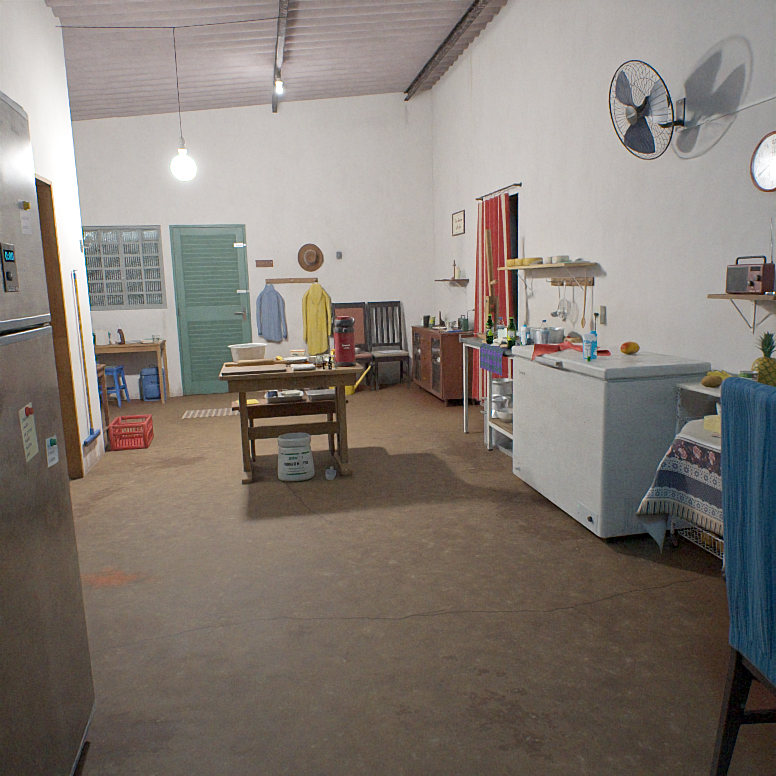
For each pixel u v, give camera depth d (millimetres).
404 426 5939
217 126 7518
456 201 7246
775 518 1388
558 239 4857
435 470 4544
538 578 2872
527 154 5307
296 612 2633
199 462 4914
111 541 3422
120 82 6132
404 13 5502
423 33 5954
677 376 3102
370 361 7847
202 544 3352
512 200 6509
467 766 1772
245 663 2286
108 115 7207
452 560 3082
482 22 5883
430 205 8195
